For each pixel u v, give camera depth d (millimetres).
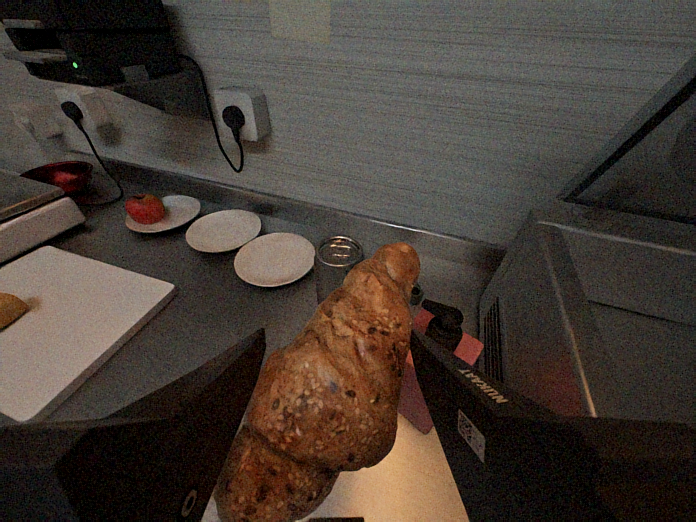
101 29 377
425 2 357
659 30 306
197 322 451
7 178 599
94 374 383
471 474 78
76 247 582
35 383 354
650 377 294
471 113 417
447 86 406
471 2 343
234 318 459
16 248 536
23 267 509
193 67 527
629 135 370
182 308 471
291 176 611
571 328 213
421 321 312
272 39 448
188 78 516
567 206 453
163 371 389
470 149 449
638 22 307
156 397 71
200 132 621
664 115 193
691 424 260
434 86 412
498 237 531
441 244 563
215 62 506
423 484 303
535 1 324
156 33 444
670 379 293
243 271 524
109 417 64
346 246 347
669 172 380
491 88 390
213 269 545
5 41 652
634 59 326
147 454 57
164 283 489
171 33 500
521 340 281
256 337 110
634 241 305
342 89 459
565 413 187
